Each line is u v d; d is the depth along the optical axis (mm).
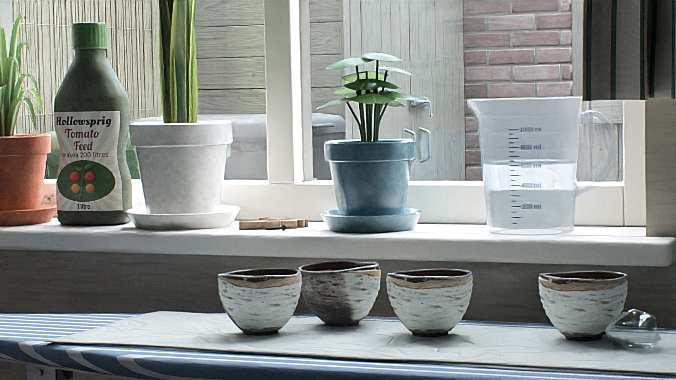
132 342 1650
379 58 1873
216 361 1547
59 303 2083
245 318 1669
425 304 1625
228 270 1980
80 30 2047
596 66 1669
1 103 2074
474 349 1567
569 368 1452
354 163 1873
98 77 2045
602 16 1670
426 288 1621
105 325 1774
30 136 2083
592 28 1661
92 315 1880
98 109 2039
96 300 2060
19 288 2106
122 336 1692
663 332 1664
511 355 1524
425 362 1508
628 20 1627
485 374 1447
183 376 1554
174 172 1968
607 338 1618
